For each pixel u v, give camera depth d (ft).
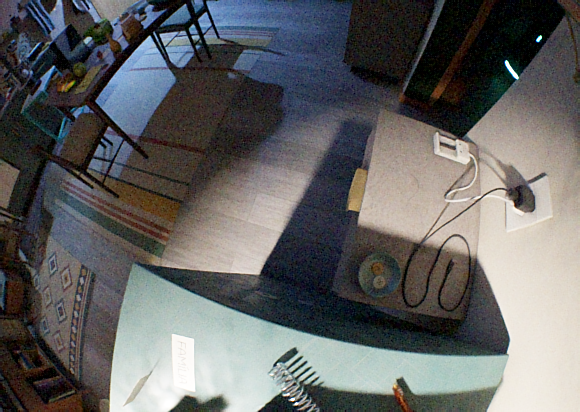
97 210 4.546
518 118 1.079
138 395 0.682
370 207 1.503
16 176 3.856
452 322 1.385
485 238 1.333
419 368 0.720
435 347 0.869
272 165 4.727
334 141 4.861
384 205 1.505
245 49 5.911
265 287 2.062
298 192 4.544
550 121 0.749
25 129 3.805
